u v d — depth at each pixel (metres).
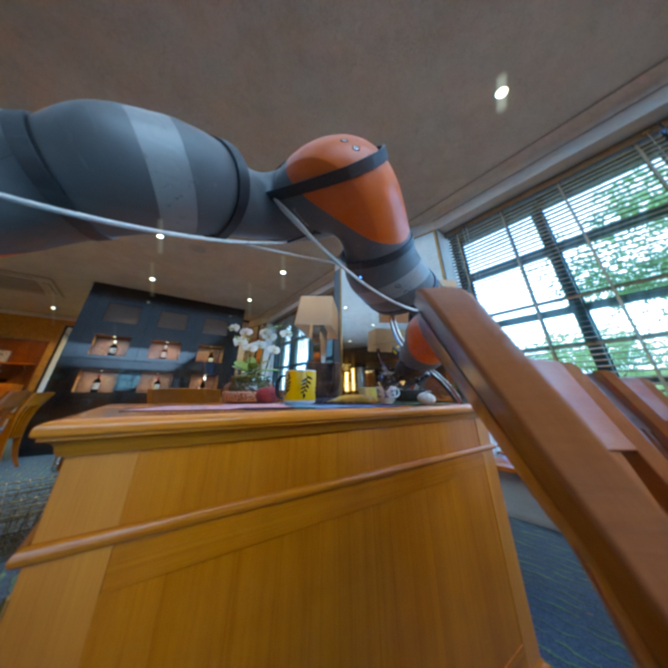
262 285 3.989
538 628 0.737
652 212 1.476
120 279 3.773
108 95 1.481
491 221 2.106
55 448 0.258
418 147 1.795
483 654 0.483
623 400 0.554
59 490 0.255
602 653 0.665
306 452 0.417
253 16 1.176
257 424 0.365
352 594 0.384
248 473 0.358
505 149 1.811
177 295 4.367
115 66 1.352
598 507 0.086
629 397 0.537
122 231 0.256
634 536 0.081
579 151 1.626
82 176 0.204
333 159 0.280
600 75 1.396
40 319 5.255
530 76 1.399
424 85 1.438
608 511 0.085
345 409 0.475
